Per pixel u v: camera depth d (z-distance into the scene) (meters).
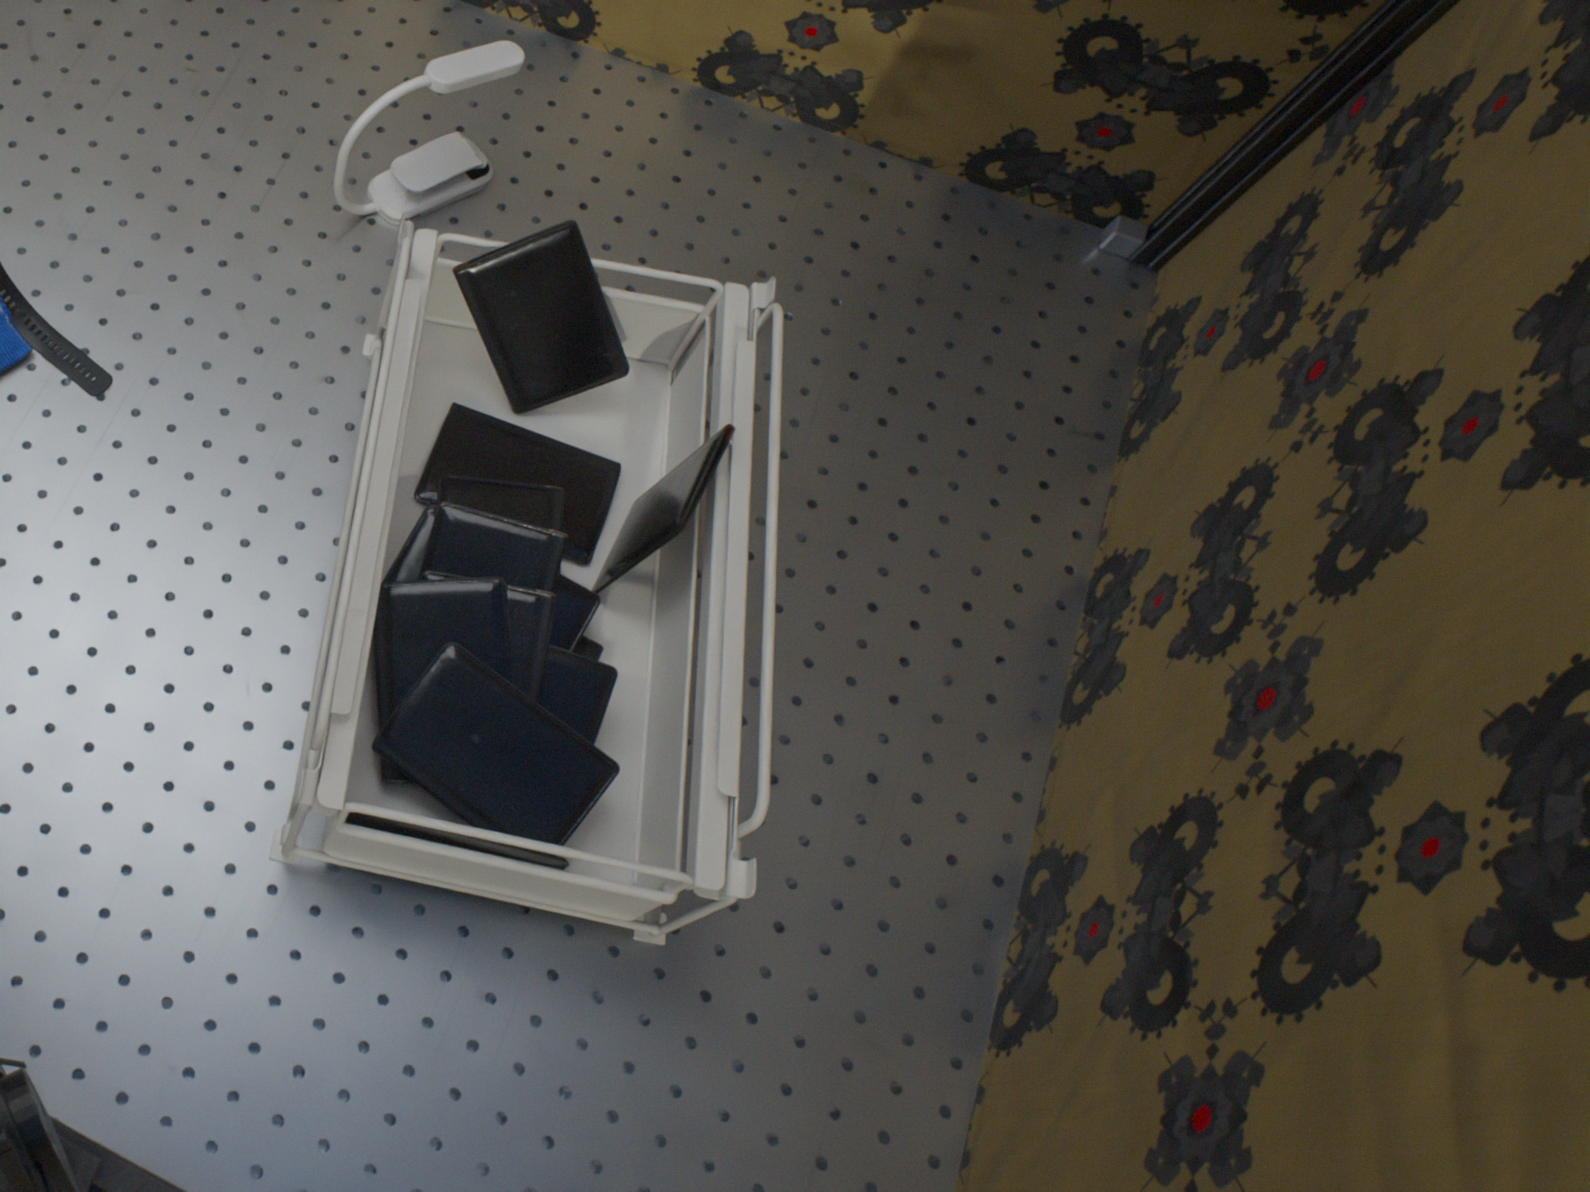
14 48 0.975
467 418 0.799
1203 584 0.682
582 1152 0.668
